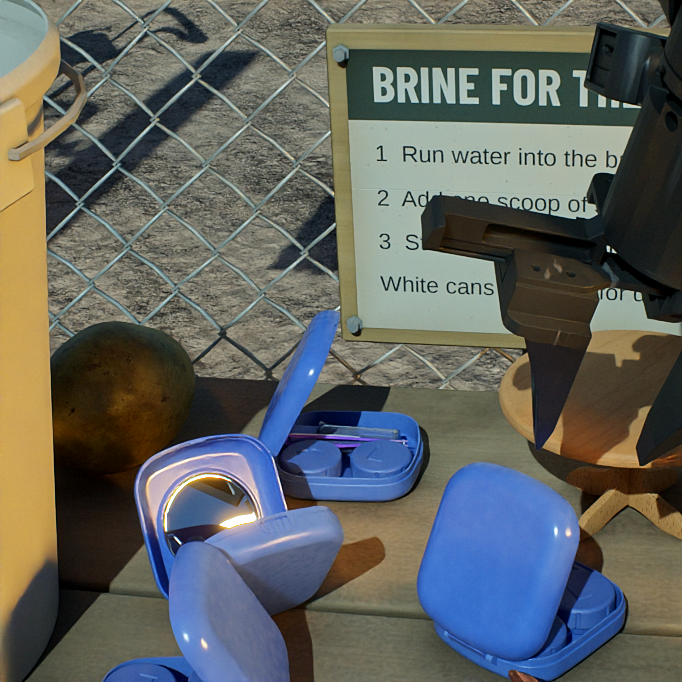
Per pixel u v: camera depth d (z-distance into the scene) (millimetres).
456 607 622
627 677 625
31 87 536
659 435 572
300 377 722
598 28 578
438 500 749
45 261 610
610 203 514
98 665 648
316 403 839
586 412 686
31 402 600
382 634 659
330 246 2790
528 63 747
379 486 741
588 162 763
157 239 2857
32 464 611
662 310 517
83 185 3124
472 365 2365
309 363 722
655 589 677
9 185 522
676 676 623
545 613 600
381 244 804
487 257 523
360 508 746
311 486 745
